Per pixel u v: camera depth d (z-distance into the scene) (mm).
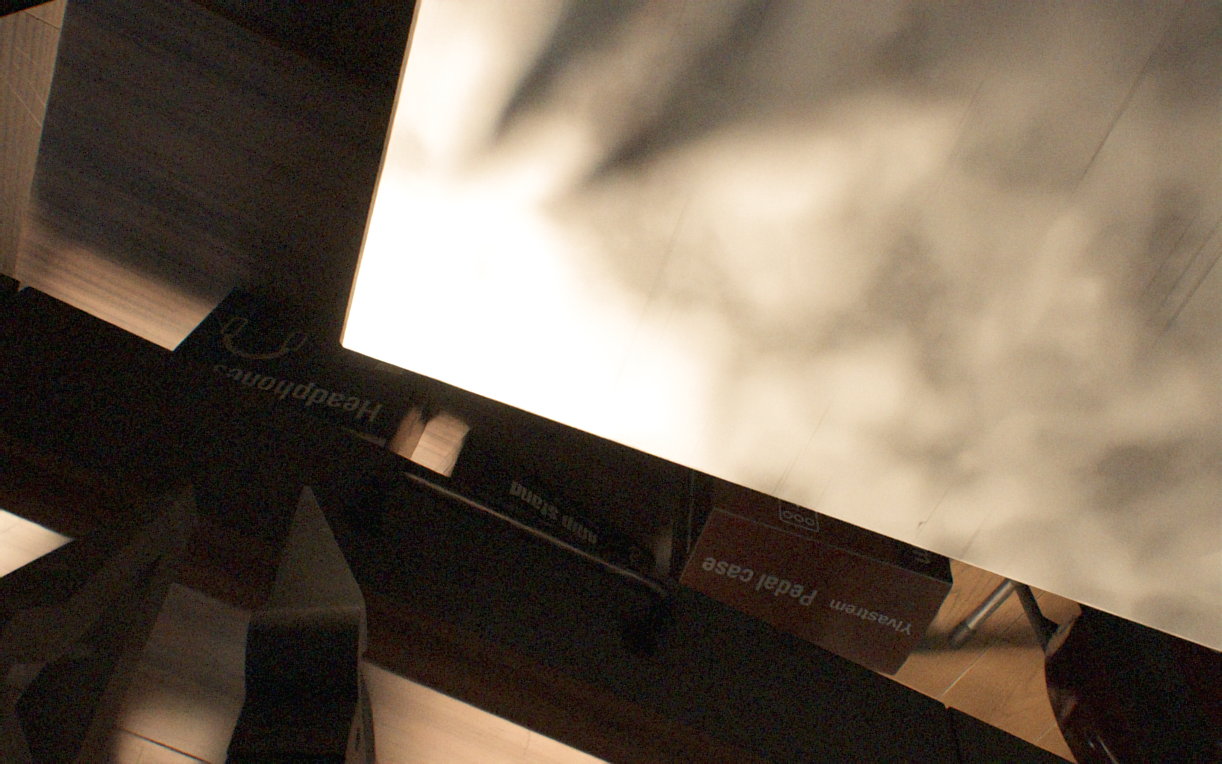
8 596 193
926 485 295
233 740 168
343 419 825
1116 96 235
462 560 470
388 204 265
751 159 251
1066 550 303
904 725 529
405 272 275
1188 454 282
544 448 1013
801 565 856
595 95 246
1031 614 1221
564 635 464
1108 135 240
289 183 892
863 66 237
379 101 848
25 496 358
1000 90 237
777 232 260
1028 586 1245
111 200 916
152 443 437
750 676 502
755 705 488
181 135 878
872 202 253
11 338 445
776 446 293
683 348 279
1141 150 241
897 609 871
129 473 418
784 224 258
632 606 501
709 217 259
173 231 926
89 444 420
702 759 413
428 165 259
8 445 371
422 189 262
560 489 1037
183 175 897
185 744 406
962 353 272
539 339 282
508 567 481
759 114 245
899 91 239
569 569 500
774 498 871
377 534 457
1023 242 255
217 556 377
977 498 296
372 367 897
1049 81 235
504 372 288
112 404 443
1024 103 238
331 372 876
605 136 251
